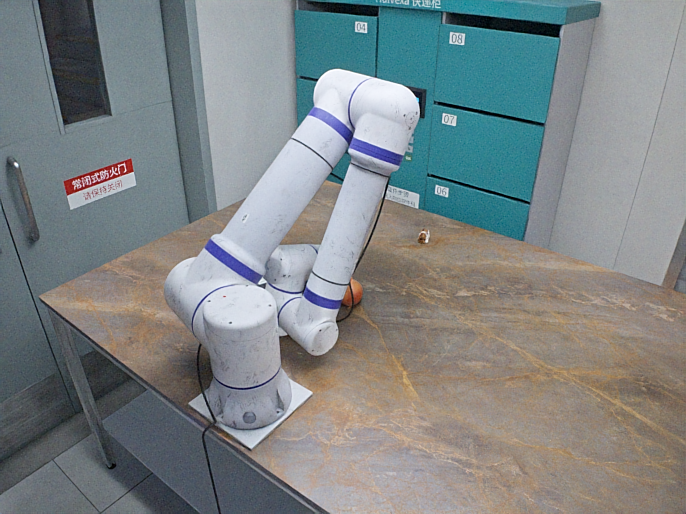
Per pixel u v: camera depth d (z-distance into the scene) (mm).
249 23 2189
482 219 2151
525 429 1188
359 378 1332
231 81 2217
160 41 2044
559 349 1430
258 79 2336
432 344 1449
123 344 1427
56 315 1604
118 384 2423
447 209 2236
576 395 1279
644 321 1538
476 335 1483
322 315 1286
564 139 2120
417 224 2068
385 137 1171
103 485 1967
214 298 1124
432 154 2172
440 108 2064
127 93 2005
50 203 1892
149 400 2067
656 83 1938
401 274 1755
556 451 1132
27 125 1733
